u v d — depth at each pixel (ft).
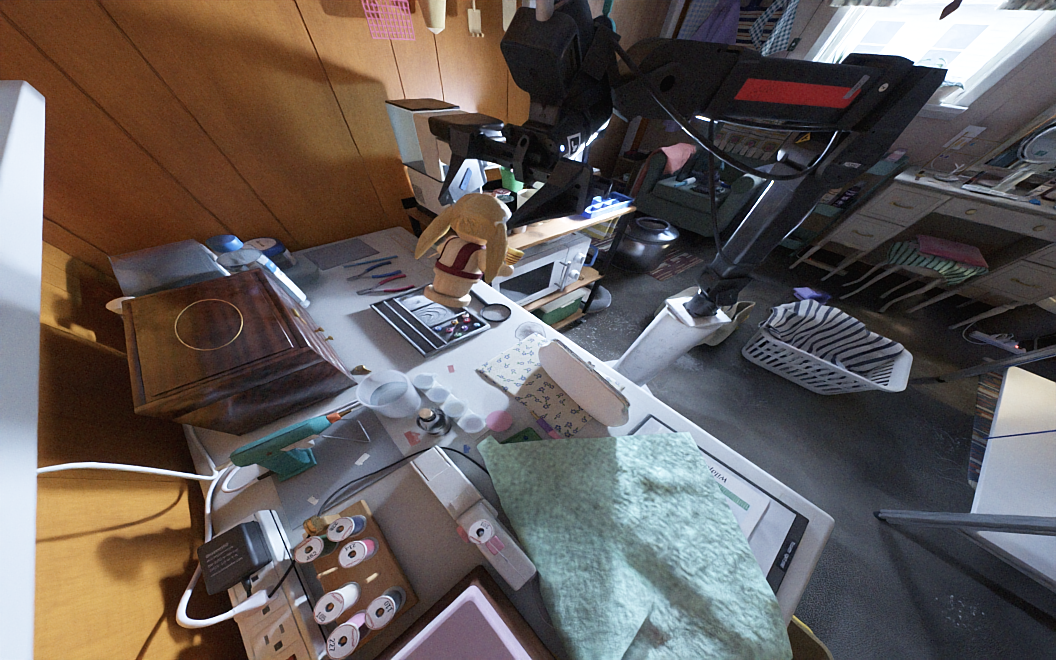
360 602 1.002
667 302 2.184
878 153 1.028
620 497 1.273
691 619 1.034
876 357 4.247
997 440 3.299
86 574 0.793
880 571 2.959
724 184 6.699
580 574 1.090
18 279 0.365
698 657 0.973
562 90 0.708
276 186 2.120
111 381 1.336
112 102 1.474
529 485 1.273
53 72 1.328
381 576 1.051
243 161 1.919
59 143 1.473
